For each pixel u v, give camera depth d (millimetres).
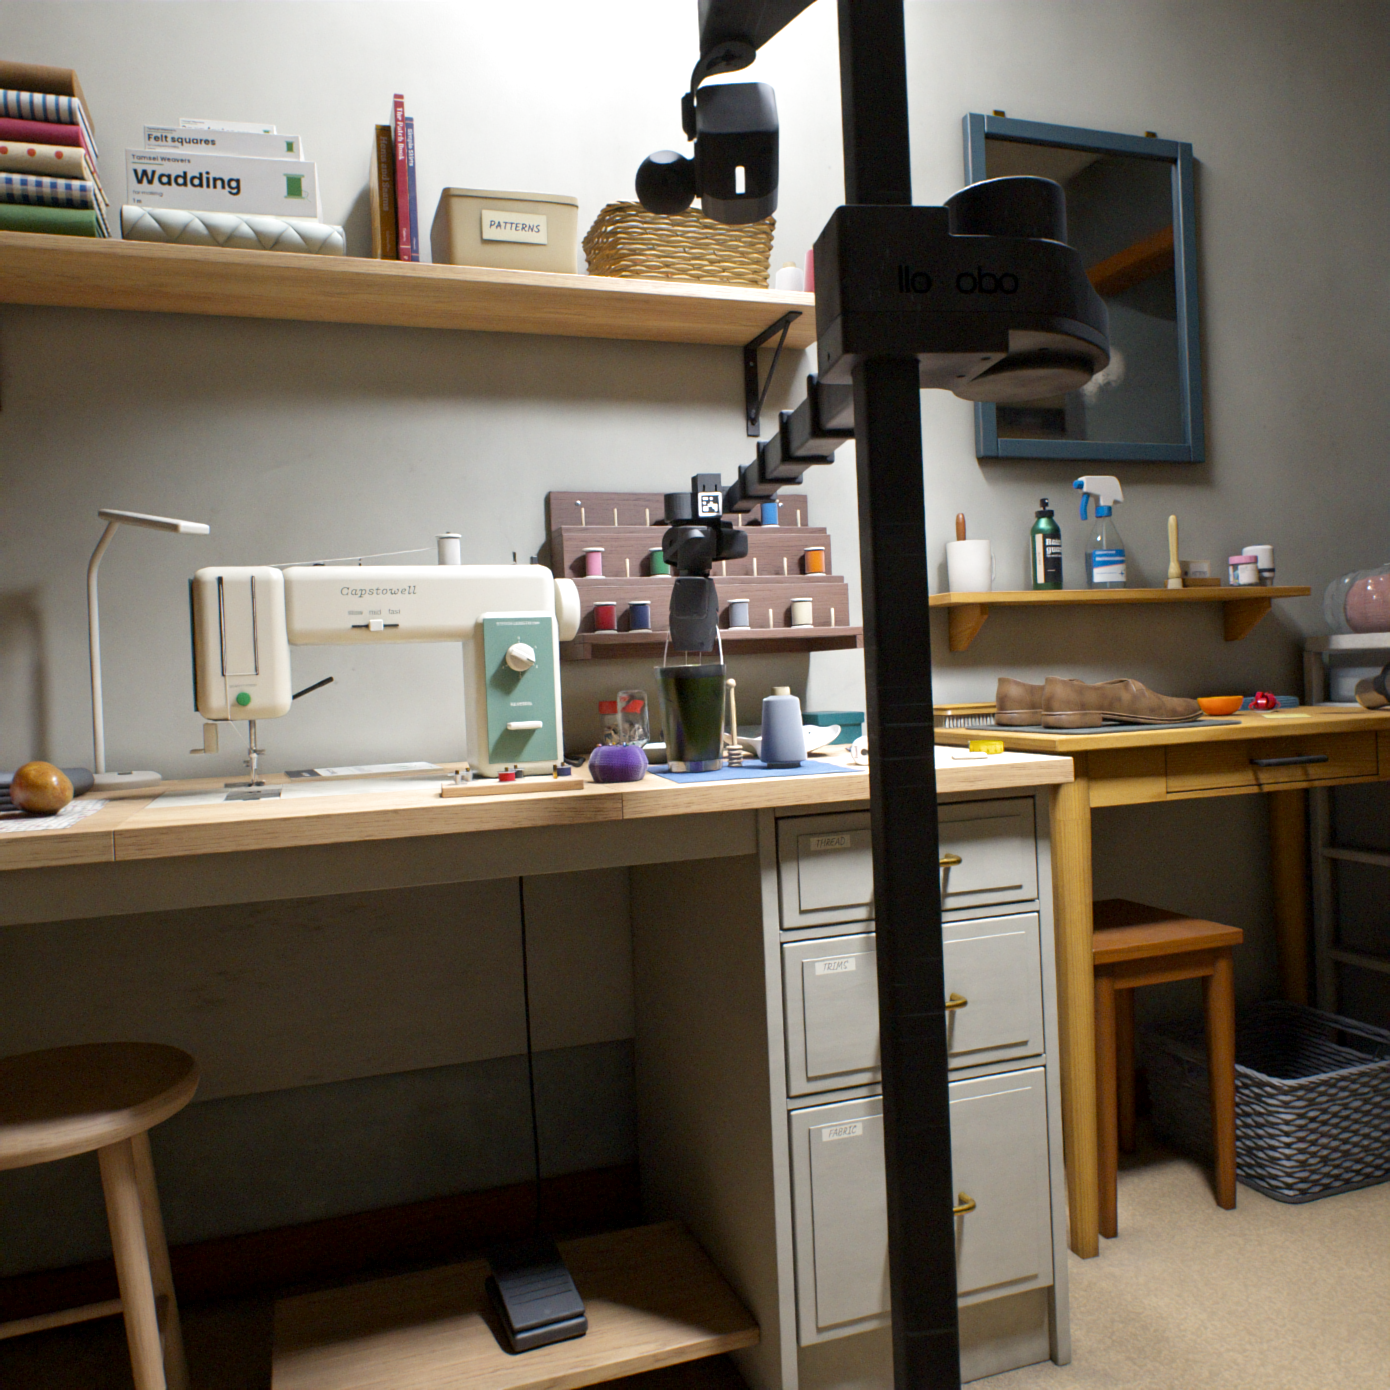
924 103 2021
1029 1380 1363
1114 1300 1526
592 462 1819
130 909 1068
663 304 1671
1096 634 2127
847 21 752
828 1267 1285
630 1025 1783
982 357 748
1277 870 2190
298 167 1489
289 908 1623
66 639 1575
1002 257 739
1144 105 2176
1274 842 2193
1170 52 2197
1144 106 2176
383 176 1561
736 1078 1368
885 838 748
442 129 1748
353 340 1703
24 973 1515
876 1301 1304
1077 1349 1421
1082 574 2119
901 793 746
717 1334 1314
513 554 1473
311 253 1495
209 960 1588
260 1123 1649
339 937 1644
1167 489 2184
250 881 1102
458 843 1167
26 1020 1515
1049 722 1696
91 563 1521
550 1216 1772
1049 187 754
